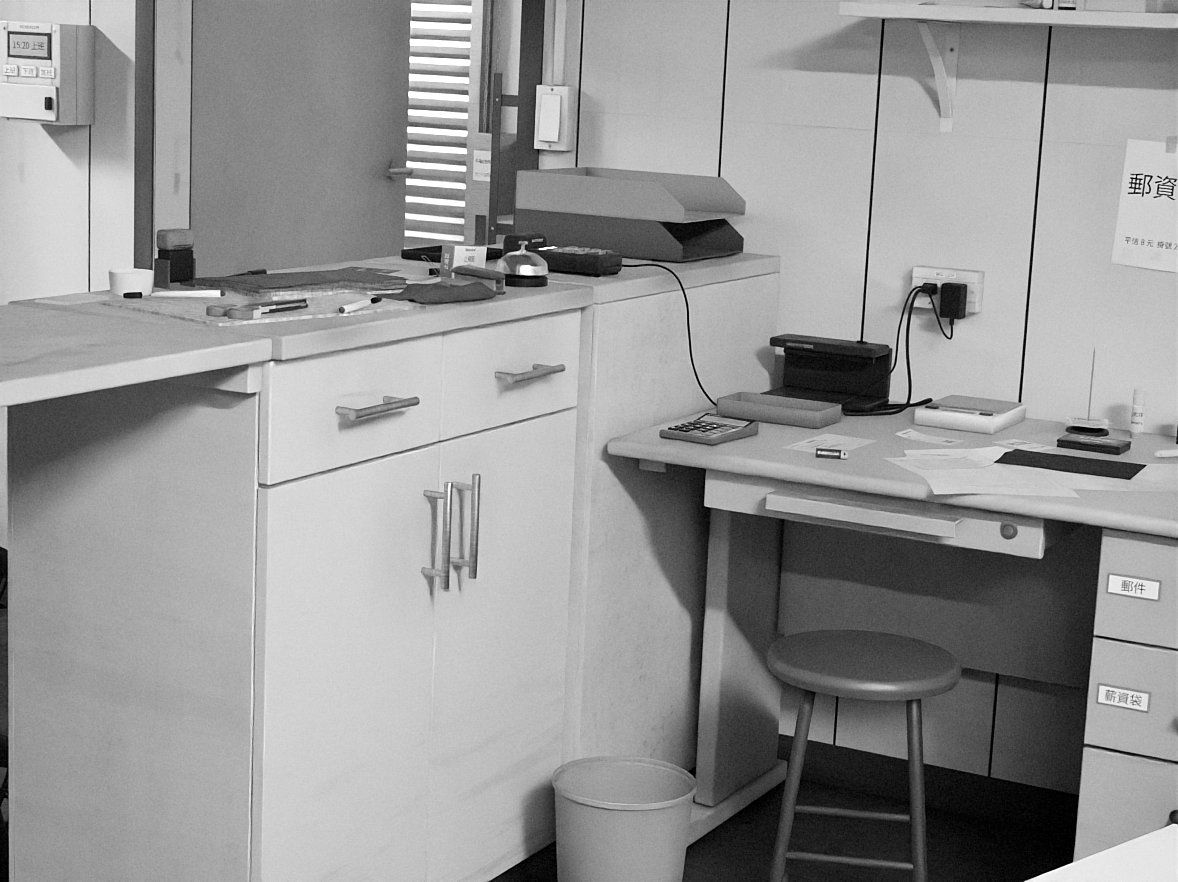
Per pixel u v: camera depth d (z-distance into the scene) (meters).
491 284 3.179
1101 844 3.150
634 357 3.504
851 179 3.915
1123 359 3.725
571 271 3.496
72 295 2.926
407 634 3.036
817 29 3.906
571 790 3.365
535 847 3.458
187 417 2.748
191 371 2.525
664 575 3.707
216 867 2.829
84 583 2.870
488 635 3.239
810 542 3.892
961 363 3.864
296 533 2.769
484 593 3.212
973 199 3.812
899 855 3.760
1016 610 3.725
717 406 3.670
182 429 2.754
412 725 3.079
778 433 3.538
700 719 3.792
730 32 3.987
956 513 3.190
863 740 4.058
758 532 3.827
